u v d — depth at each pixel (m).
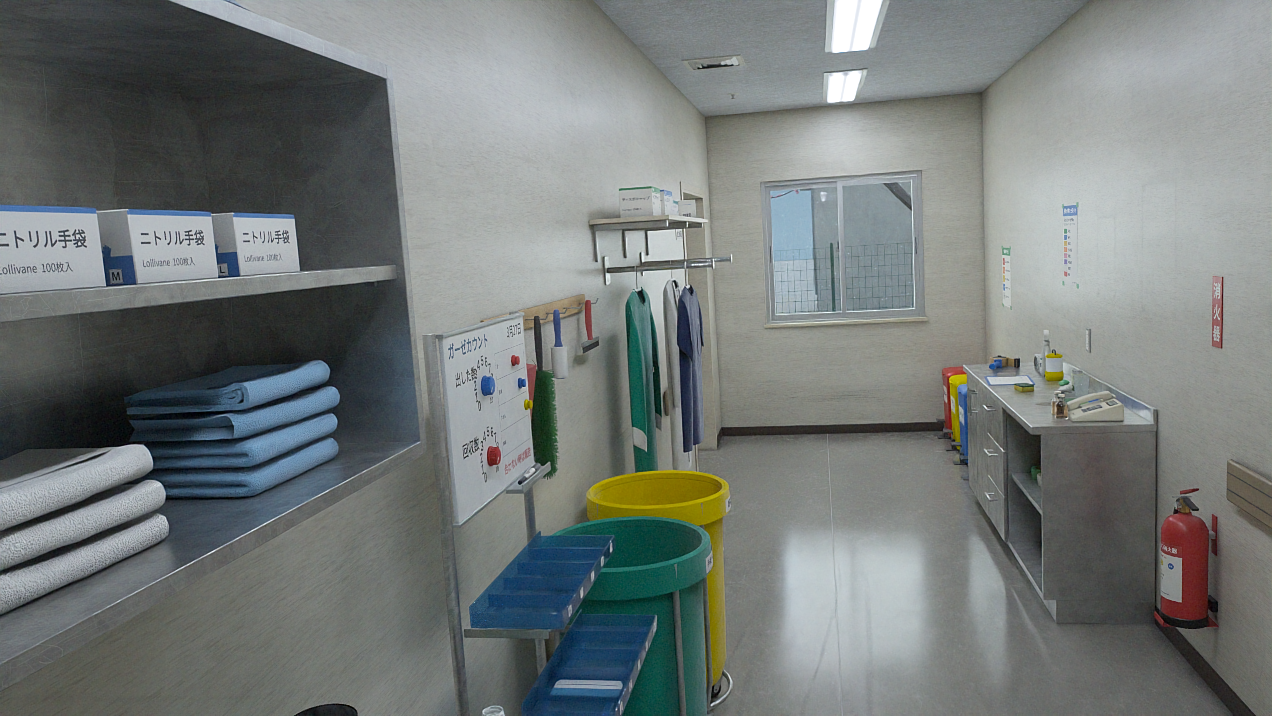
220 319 1.404
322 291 1.378
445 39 2.348
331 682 1.698
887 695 3.514
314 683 1.642
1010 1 4.488
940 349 7.877
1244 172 2.996
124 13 0.906
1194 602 3.309
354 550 1.799
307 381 1.212
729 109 7.629
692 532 2.891
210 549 0.911
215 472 1.112
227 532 0.966
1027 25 5.070
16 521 0.770
